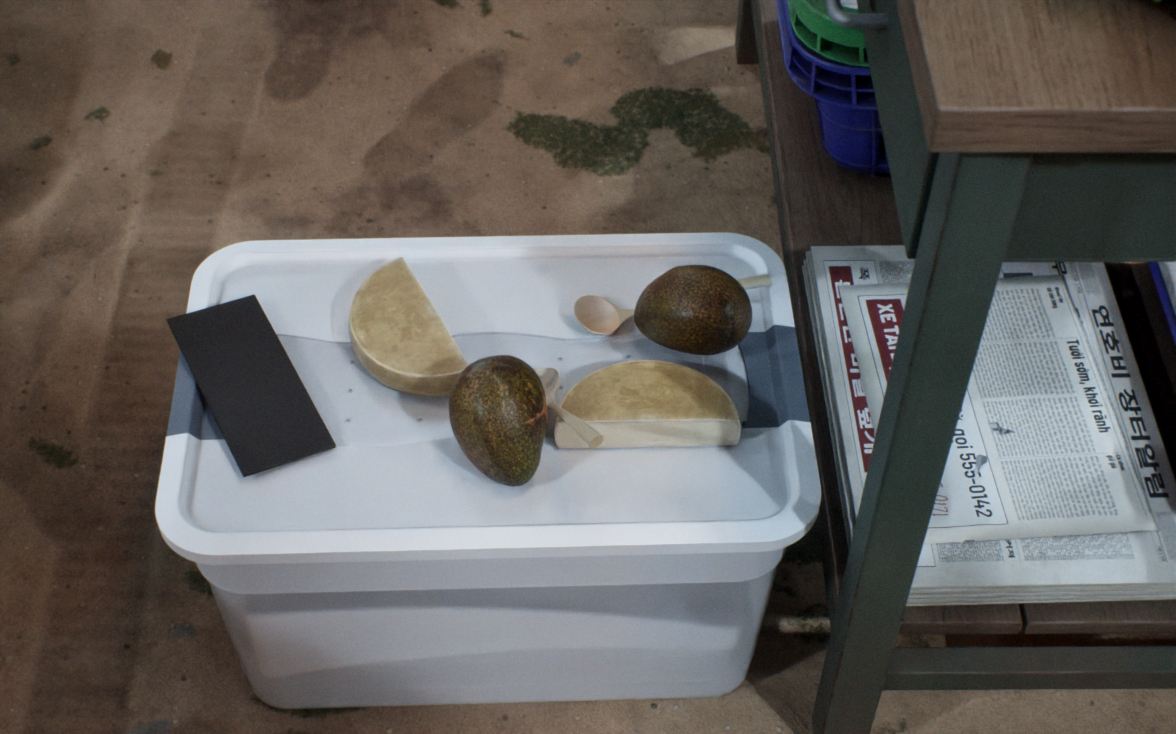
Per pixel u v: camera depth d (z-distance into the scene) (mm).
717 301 1280
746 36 1961
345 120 1915
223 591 1270
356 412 1301
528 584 1260
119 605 1483
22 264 1758
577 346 1351
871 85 1492
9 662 1443
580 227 1806
